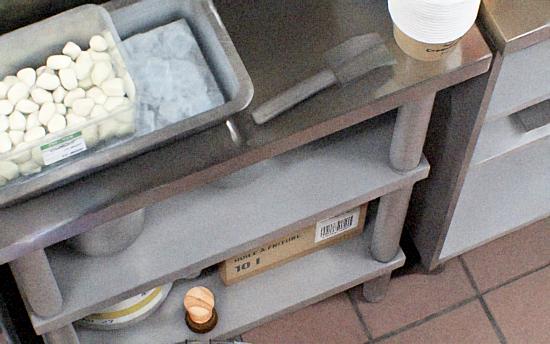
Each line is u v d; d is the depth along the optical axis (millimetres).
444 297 2388
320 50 1573
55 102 1485
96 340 2140
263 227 1853
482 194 2280
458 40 1541
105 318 2083
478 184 2287
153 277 1823
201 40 1559
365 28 1586
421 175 1906
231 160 1522
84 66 1482
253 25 1585
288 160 1893
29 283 1682
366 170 1888
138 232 1831
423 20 1474
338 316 2371
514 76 1804
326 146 1902
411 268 2408
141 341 2141
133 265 1829
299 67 1564
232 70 1490
